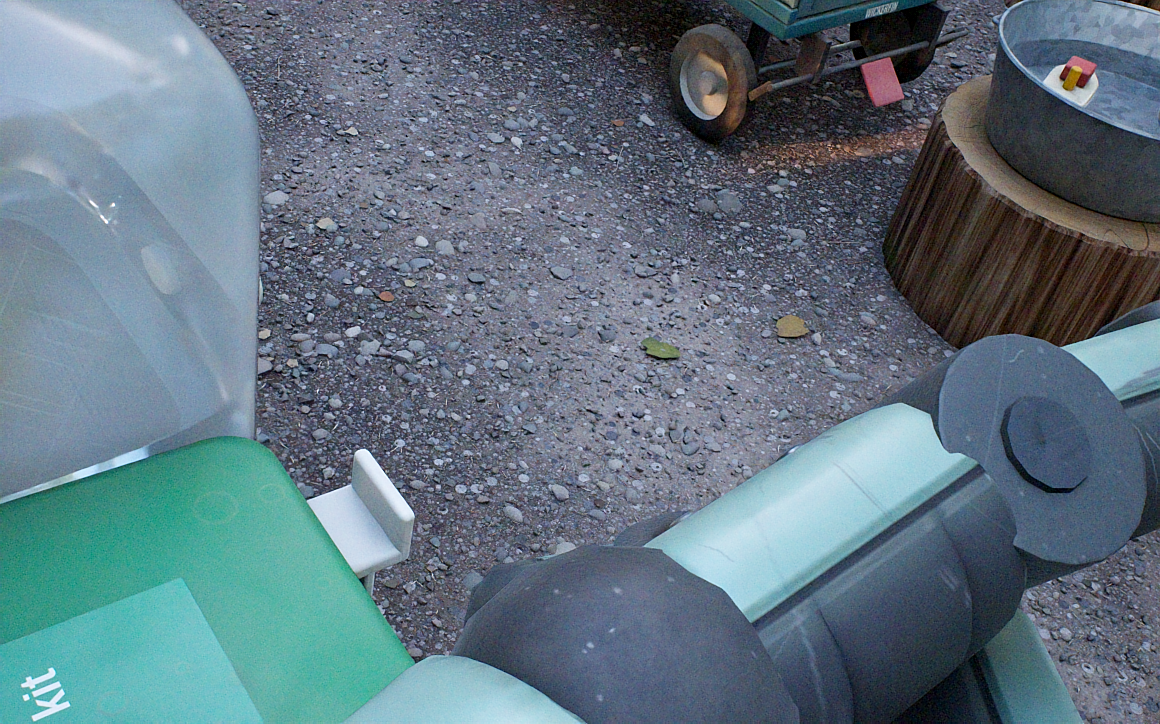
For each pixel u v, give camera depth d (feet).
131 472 1.254
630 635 0.232
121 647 1.109
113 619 1.128
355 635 1.160
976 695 0.298
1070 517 0.286
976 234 6.313
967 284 6.454
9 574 1.146
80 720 1.054
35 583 1.143
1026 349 0.301
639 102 7.943
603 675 0.227
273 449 5.291
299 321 5.888
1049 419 0.293
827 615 0.253
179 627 1.133
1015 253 6.201
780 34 7.083
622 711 0.225
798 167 7.731
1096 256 6.032
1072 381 0.302
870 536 0.264
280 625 1.154
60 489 1.227
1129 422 0.303
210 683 1.098
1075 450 0.292
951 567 0.268
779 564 0.255
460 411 5.647
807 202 7.444
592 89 7.960
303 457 5.268
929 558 0.265
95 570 1.164
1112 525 0.289
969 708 0.293
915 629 0.262
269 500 1.258
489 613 0.250
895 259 6.963
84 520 1.202
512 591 0.252
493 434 5.560
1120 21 6.858
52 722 1.048
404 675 0.241
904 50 7.800
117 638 1.115
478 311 6.177
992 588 0.275
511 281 6.403
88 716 1.057
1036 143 6.137
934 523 0.269
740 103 7.374
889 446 0.278
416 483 5.268
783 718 0.239
